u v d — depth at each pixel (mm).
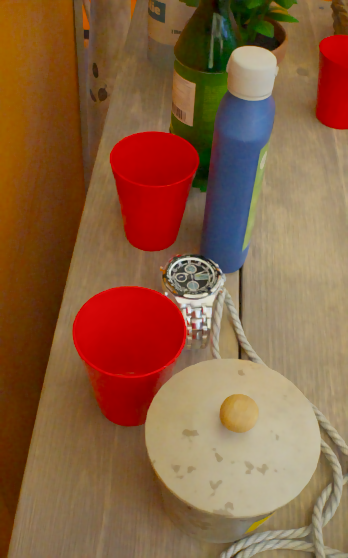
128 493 448
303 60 834
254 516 349
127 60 816
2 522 821
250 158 479
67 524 431
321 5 952
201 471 358
